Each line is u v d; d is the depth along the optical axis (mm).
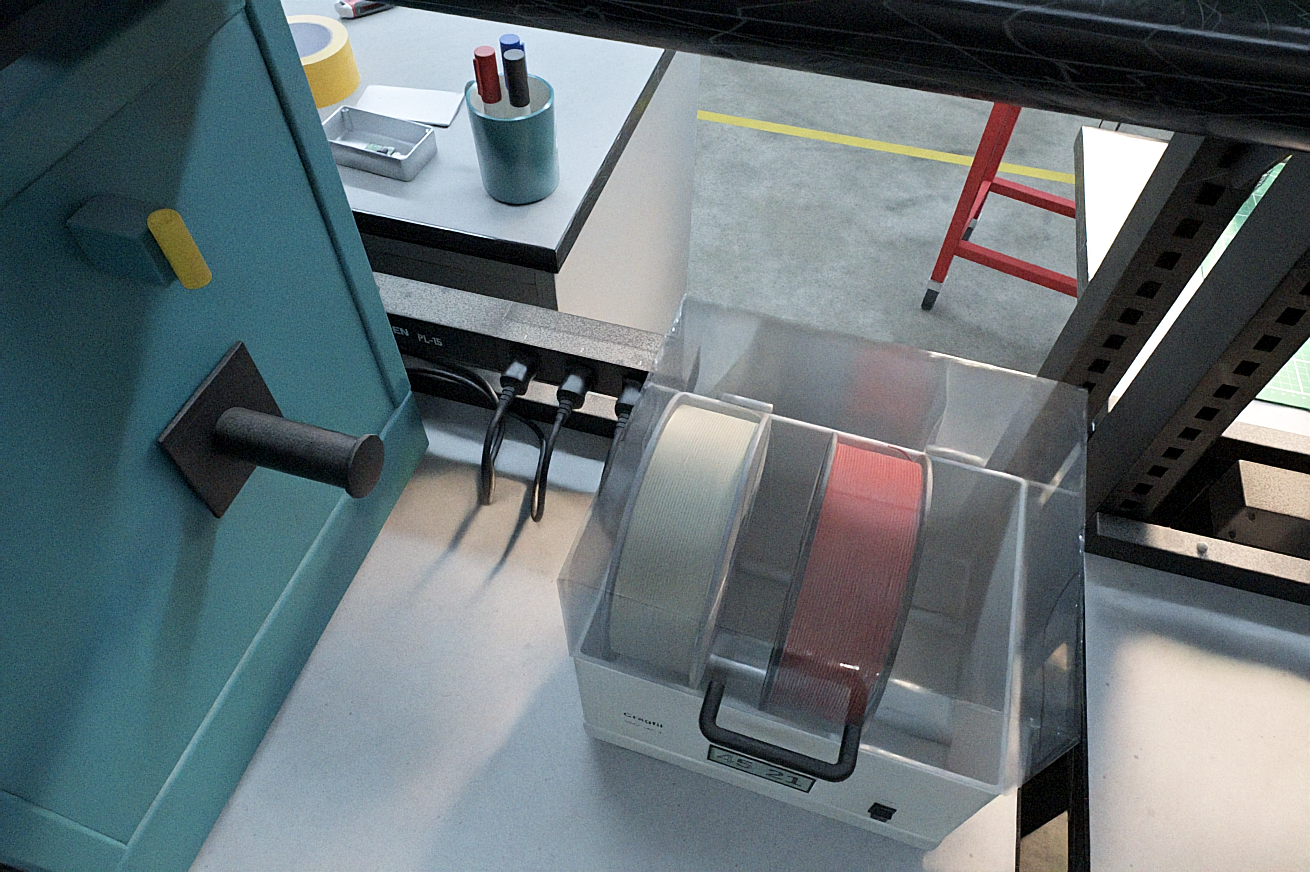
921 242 2217
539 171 805
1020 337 2011
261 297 523
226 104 457
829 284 2115
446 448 824
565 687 681
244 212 490
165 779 541
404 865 601
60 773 453
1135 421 711
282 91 493
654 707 551
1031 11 182
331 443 489
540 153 791
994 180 2045
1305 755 655
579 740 655
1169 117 190
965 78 195
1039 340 2006
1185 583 744
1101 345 611
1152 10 178
